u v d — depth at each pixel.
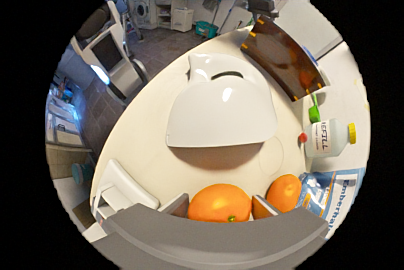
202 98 0.077
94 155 0.612
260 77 0.097
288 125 0.153
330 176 0.065
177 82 0.119
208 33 1.175
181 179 0.099
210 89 0.078
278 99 0.159
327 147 0.092
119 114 0.805
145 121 0.102
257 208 0.061
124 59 0.216
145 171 0.092
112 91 0.249
